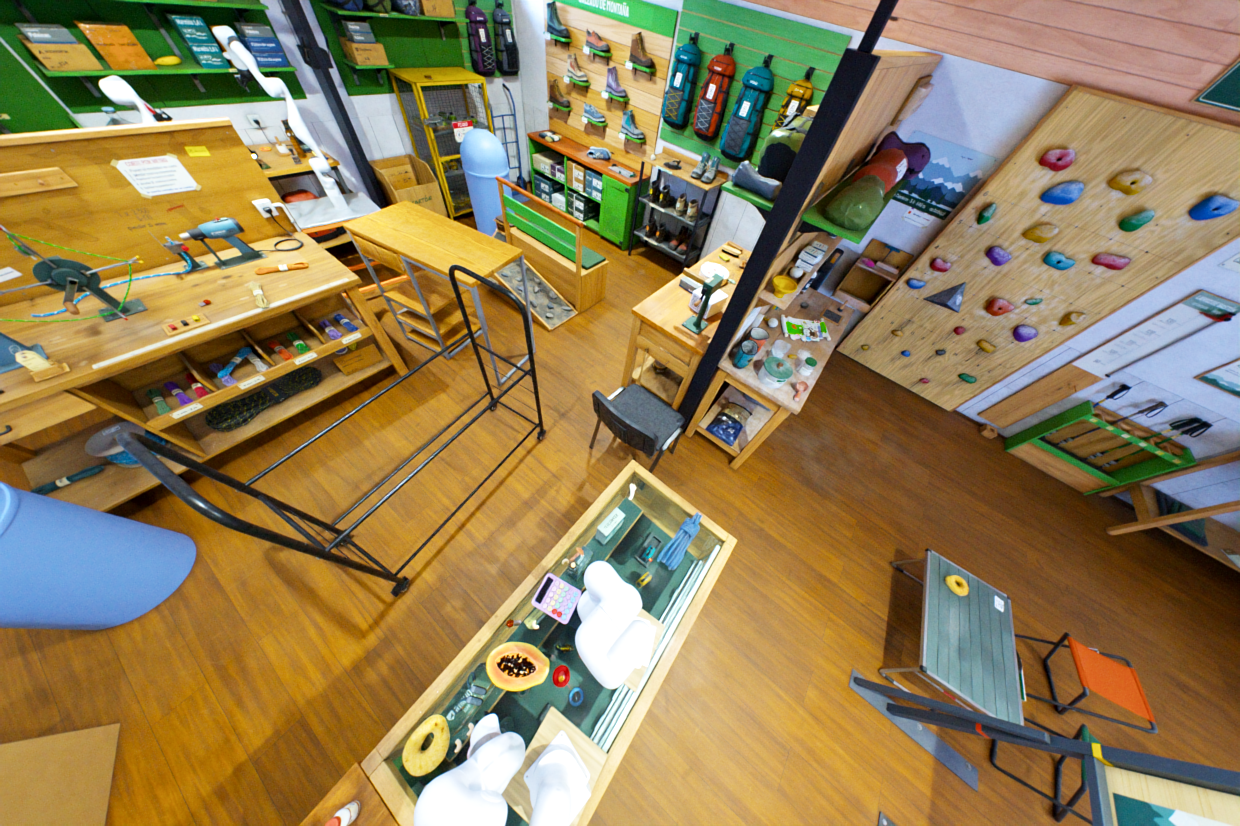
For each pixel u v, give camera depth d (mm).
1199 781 916
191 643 1579
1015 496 2864
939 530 2553
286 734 1456
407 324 2693
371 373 2398
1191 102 1798
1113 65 1867
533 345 2936
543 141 4040
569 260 3211
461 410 2550
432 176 3660
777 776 1610
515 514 2153
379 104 3276
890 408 3290
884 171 1537
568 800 691
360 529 1969
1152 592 2510
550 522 2156
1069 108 1978
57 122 2130
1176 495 2756
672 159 3531
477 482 2239
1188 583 2605
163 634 1583
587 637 698
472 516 2106
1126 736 1927
